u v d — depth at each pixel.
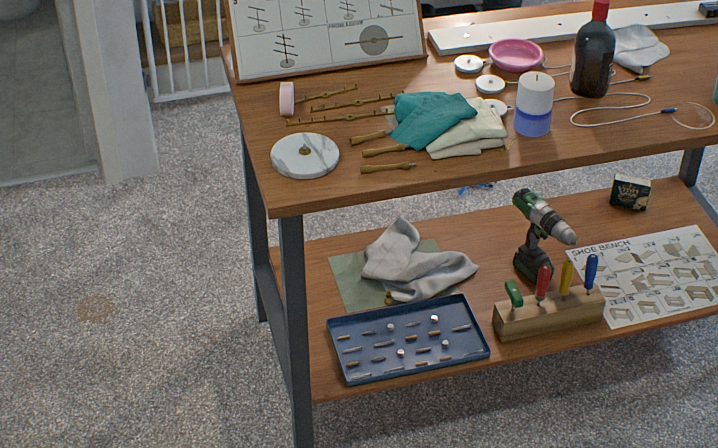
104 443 2.528
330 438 2.554
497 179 2.006
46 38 4.028
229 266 3.025
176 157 3.422
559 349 2.473
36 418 2.581
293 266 2.050
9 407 2.605
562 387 2.680
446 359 2.429
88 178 3.337
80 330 2.822
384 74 2.243
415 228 2.749
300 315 2.147
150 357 2.751
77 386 2.667
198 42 3.587
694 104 2.174
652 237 2.772
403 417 2.606
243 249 3.081
